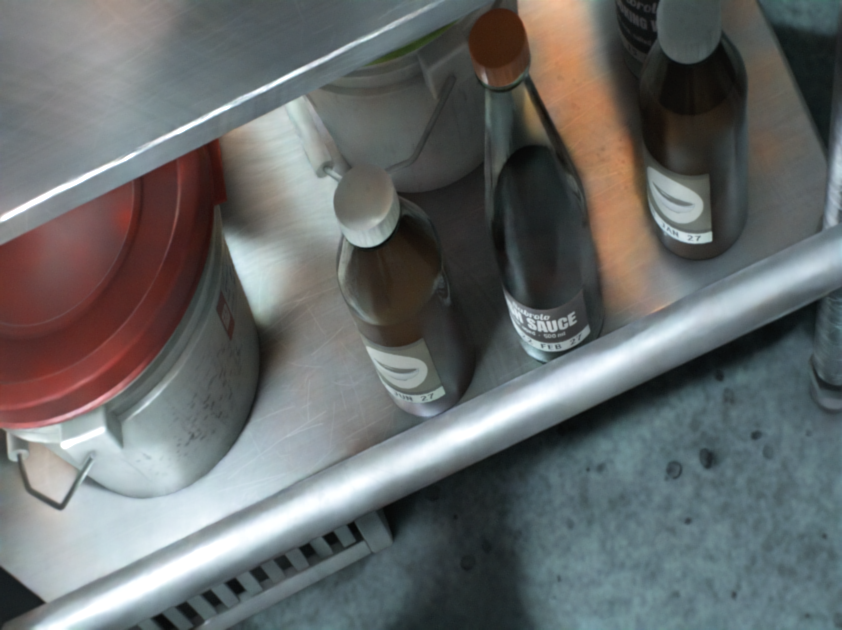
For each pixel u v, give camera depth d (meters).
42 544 1.036
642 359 0.591
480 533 1.200
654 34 1.003
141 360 0.847
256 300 1.071
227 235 1.098
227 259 0.957
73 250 0.871
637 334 0.593
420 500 1.223
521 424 0.595
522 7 1.116
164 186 0.873
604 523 1.180
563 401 0.593
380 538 1.193
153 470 0.979
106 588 0.604
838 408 1.160
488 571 1.186
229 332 0.960
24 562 1.034
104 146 0.524
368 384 1.025
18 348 0.853
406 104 0.961
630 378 0.594
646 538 1.167
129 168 0.535
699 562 1.150
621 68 1.075
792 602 1.123
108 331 0.844
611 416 1.212
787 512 1.149
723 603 1.134
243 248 1.091
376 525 1.171
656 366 0.594
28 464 1.063
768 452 1.171
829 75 1.286
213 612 1.188
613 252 1.021
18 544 1.040
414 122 0.982
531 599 1.170
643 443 1.197
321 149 1.035
